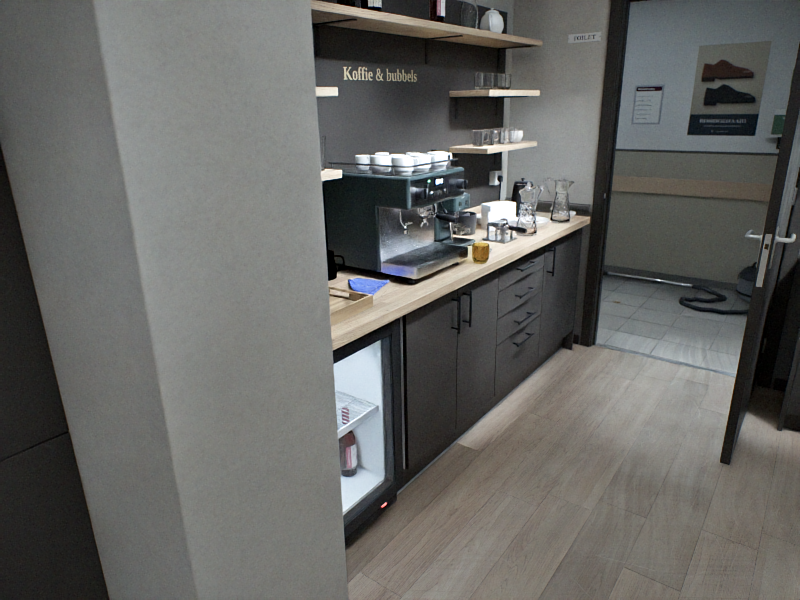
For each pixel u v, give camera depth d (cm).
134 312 98.7
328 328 133.9
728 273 493.6
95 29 82.2
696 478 251.7
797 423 284.9
